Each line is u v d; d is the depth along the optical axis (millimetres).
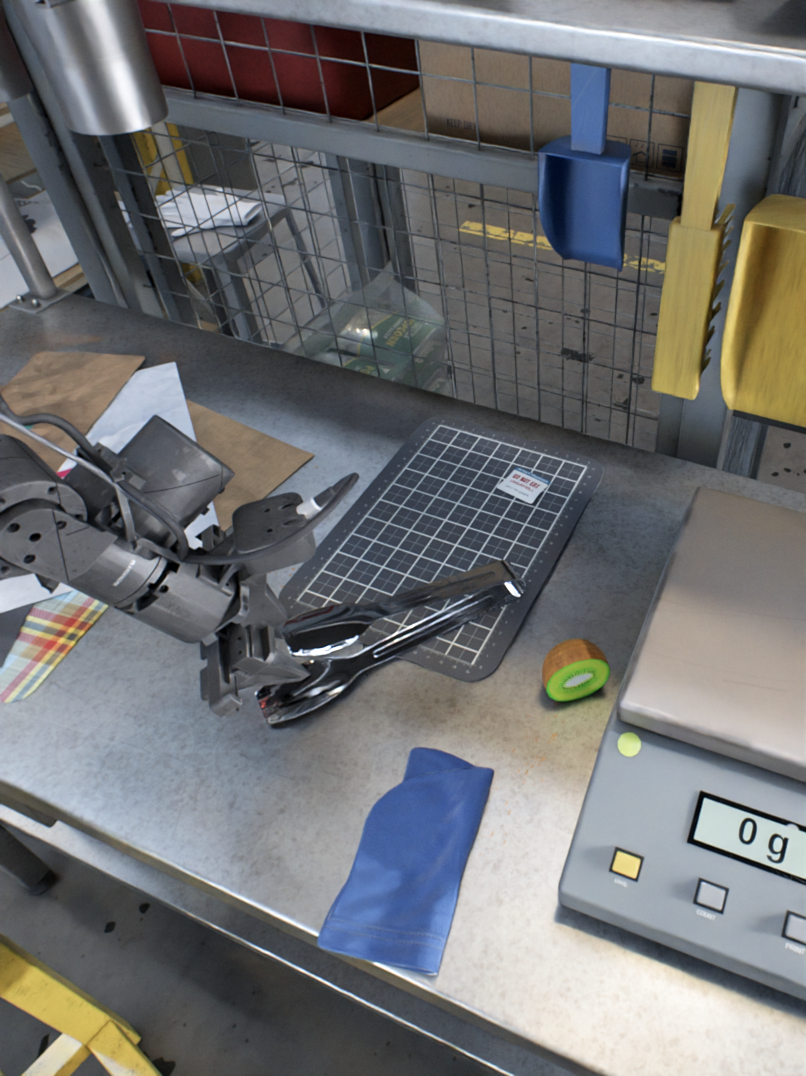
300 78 926
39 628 720
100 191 1084
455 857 573
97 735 649
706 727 537
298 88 937
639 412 2284
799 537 659
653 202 789
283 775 628
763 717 542
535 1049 518
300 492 848
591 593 759
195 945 1302
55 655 700
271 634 573
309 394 966
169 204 1699
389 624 726
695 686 559
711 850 531
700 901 519
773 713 545
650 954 543
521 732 657
